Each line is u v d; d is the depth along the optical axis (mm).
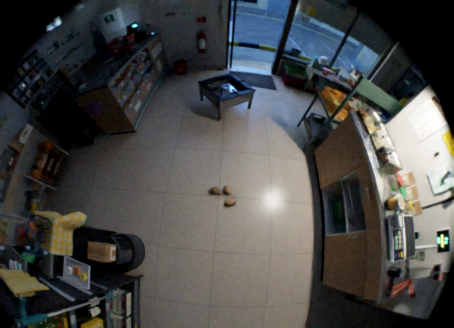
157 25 1402
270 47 2718
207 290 1382
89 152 1839
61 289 535
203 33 1600
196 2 1051
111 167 1754
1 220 611
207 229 1554
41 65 766
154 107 2051
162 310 1304
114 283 967
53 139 1636
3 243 614
